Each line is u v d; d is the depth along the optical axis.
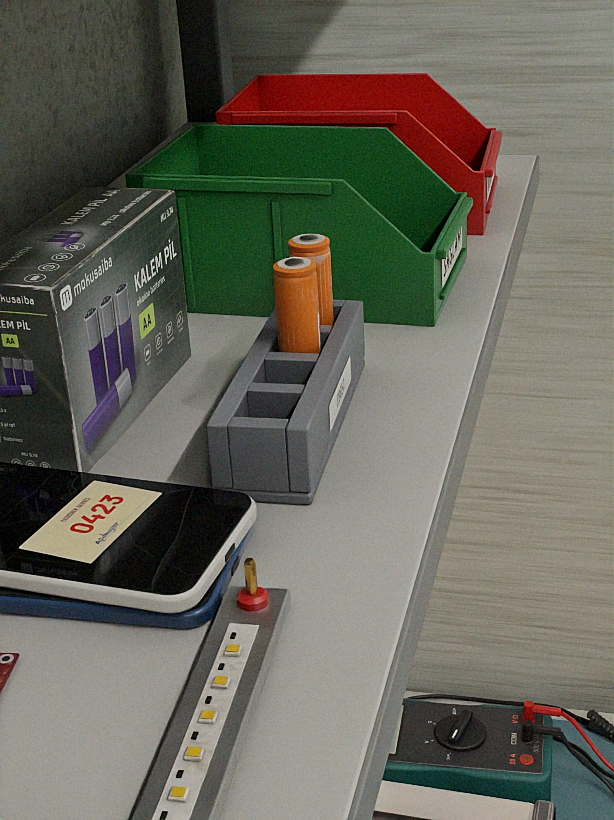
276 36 1.059
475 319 0.654
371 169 0.723
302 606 0.438
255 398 0.515
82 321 0.512
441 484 0.508
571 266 1.089
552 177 1.058
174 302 0.603
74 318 0.505
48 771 0.372
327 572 0.456
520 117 1.042
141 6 0.897
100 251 0.523
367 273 0.644
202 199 0.650
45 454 0.523
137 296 0.561
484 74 1.034
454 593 1.267
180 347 0.614
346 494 0.504
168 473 0.526
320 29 1.048
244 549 0.467
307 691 0.398
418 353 0.620
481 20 1.015
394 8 1.027
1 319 0.500
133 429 0.564
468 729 1.049
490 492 1.206
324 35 1.050
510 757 1.023
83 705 0.397
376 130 0.712
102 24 0.833
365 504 0.496
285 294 0.537
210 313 0.679
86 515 0.468
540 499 1.197
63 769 0.372
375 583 0.448
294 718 0.387
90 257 0.515
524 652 1.279
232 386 0.518
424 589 0.459
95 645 0.425
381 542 0.471
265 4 1.050
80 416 0.517
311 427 0.489
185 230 0.659
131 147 0.894
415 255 0.633
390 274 0.641
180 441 0.551
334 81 0.843
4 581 0.440
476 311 0.663
